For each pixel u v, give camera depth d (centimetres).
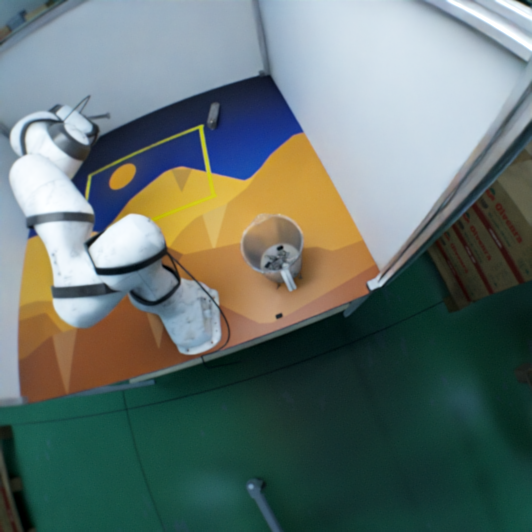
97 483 98.2
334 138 66.4
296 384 136.1
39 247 75.8
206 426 123.8
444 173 30.9
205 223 78.6
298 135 95.1
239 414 127.9
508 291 156.3
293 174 86.4
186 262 72.8
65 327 62.5
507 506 92.6
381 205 54.3
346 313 139.4
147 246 36.8
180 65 95.0
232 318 65.7
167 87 101.4
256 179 85.8
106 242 33.3
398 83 31.7
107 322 64.1
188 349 61.8
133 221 35.9
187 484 106.6
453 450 114.8
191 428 122.7
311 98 71.0
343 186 75.2
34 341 59.3
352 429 124.2
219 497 104.4
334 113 59.1
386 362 140.6
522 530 81.7
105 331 62.9
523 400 123.4
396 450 117.6
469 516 93.6
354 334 148.4
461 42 19.1
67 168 38.4
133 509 93.9
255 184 84.9
